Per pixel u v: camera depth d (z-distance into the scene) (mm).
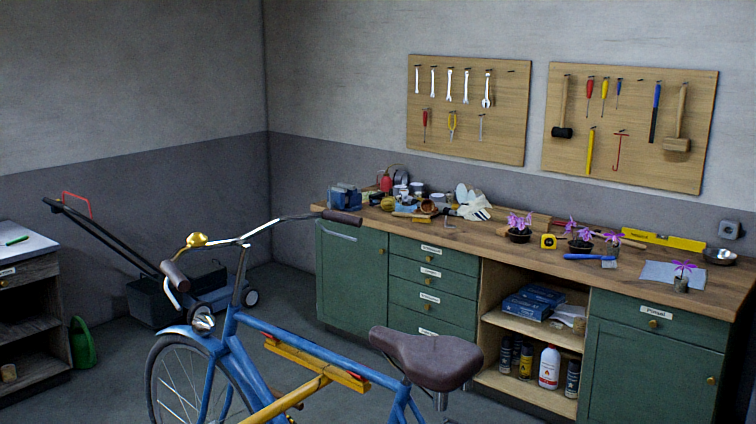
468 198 3722
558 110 3458
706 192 3093
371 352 3889
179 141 4425
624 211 3371
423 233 3343
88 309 4128
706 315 2523
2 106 3489
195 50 4383
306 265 5099
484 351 3425
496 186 3832
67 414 3248
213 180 4716
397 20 4015
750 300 2849
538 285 3701
